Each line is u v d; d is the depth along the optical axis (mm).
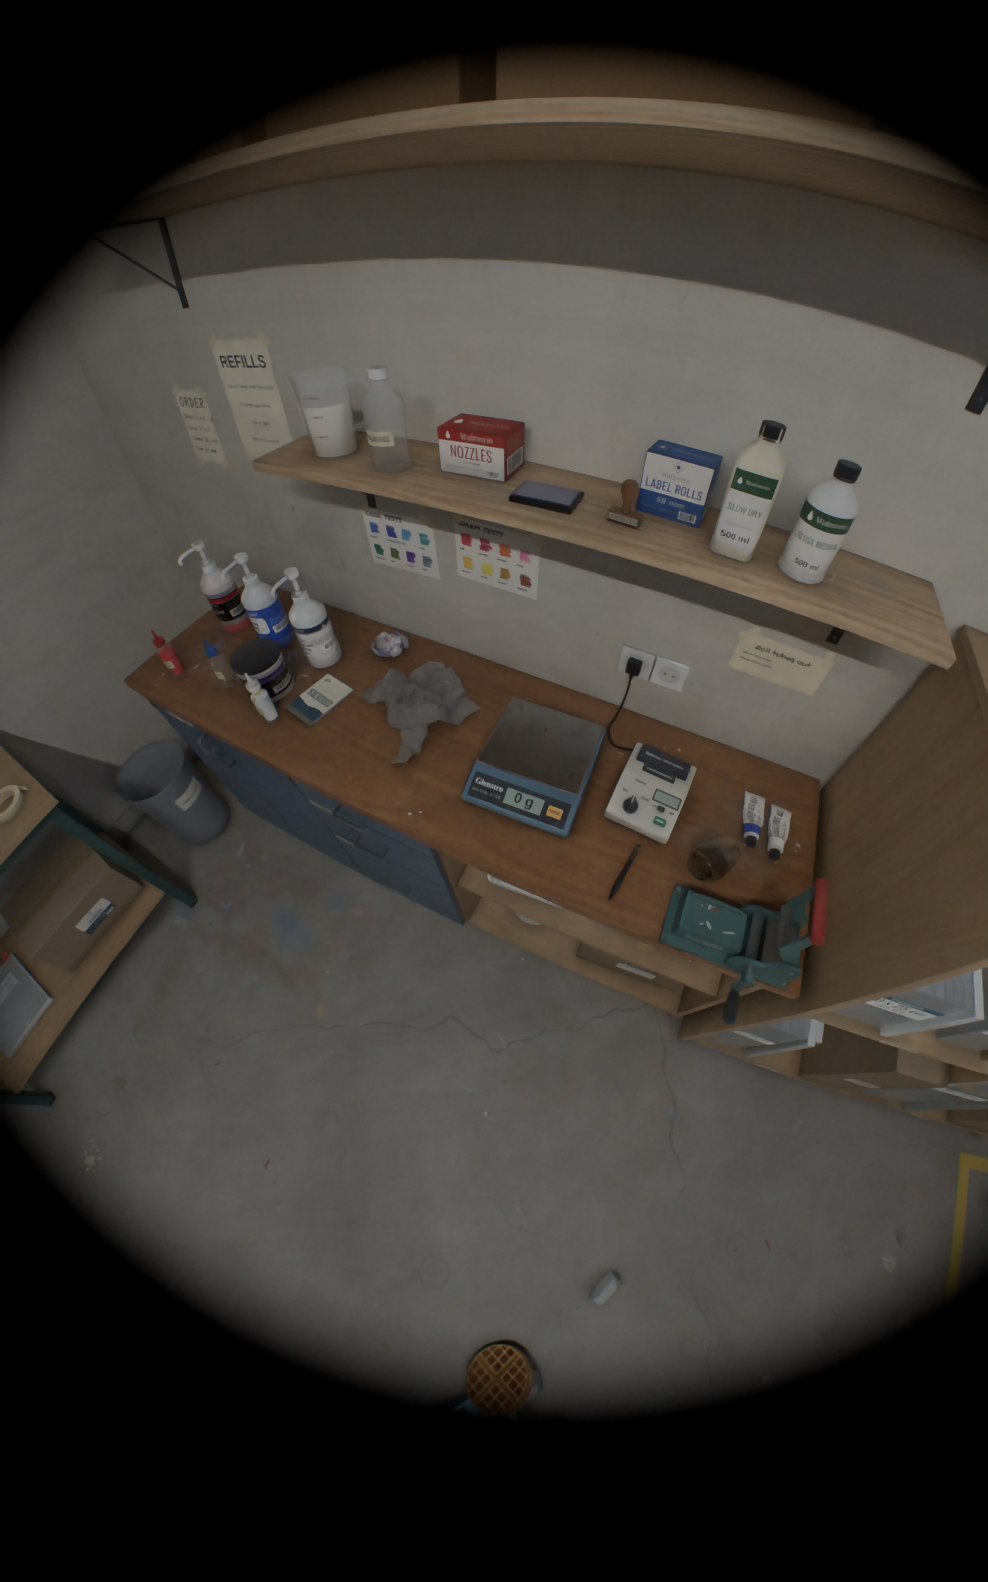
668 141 324
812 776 1145
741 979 759
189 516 1374
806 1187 1194
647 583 939
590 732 1063
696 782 1082
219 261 702
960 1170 1190
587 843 966
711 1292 1013
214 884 1667
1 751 1041
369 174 537
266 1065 1312
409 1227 1085
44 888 1215
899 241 411
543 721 1073
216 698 1130
